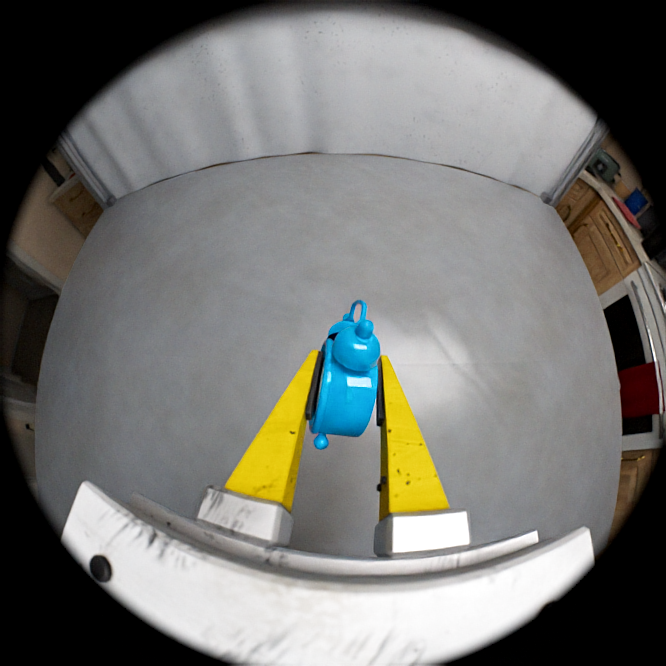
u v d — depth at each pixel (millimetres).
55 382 347
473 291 434
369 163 581
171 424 343
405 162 592
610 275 592
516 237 500
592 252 694
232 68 292
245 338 398
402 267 449
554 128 321
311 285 433
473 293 433
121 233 515
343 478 324
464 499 304
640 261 385
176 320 410
